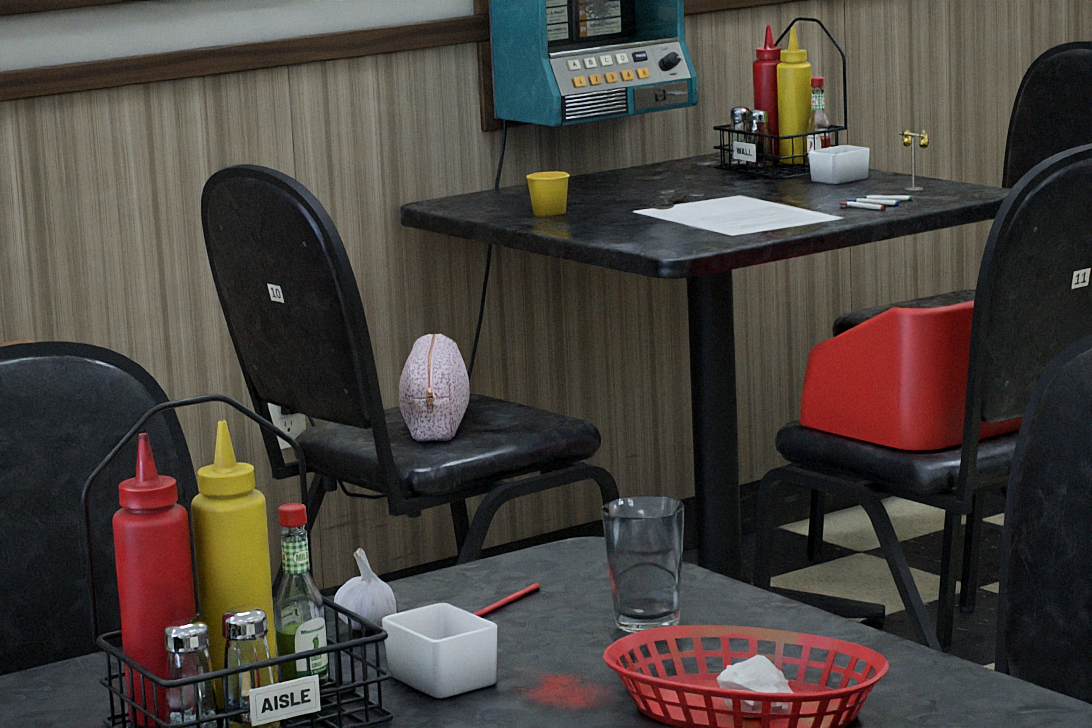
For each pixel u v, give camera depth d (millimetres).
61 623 2947
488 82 4834
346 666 2413
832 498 5481
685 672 2357
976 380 3936
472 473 4206
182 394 4586
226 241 4213
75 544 2958
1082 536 2813
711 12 5117
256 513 2264
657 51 4843
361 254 4750
